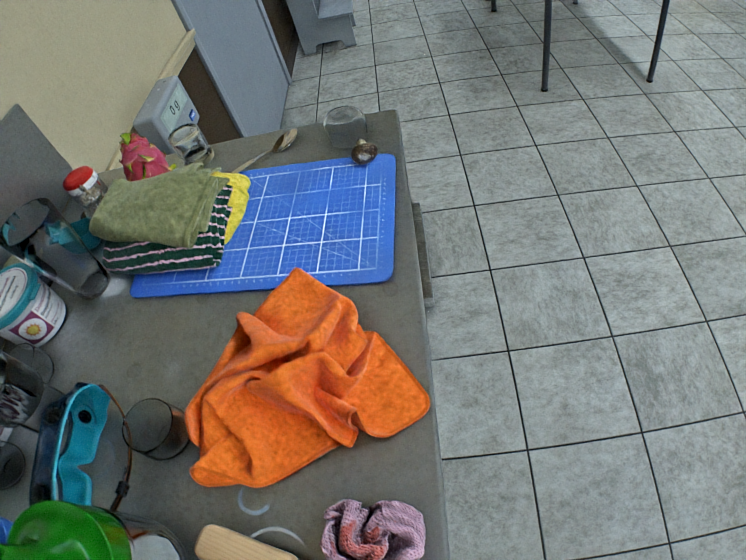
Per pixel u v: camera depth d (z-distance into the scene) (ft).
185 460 1.468
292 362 1.389
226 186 2.013
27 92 2.299
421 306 1.662
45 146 2.405
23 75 2.261
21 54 2.235
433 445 1.357
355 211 1.990
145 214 1.868
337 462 1.380
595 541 3.292
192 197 1.870
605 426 3.850
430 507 1.247
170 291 1.927
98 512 1.013
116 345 1.826
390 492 1.296
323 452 1.388
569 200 5.481
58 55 2.559
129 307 1.939
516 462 3.844
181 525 1.332
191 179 1.892
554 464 3.759
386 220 1.923
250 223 2.077
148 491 1.419
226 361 1.662
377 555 1.109
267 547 1.160
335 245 1.895
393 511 1.199
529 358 4.404
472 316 4.809
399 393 1.472
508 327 4.650
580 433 3.867
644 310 4.428
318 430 1.447
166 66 3.943
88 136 2.862
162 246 1.903
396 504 1.202
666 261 4.702
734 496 3.187
